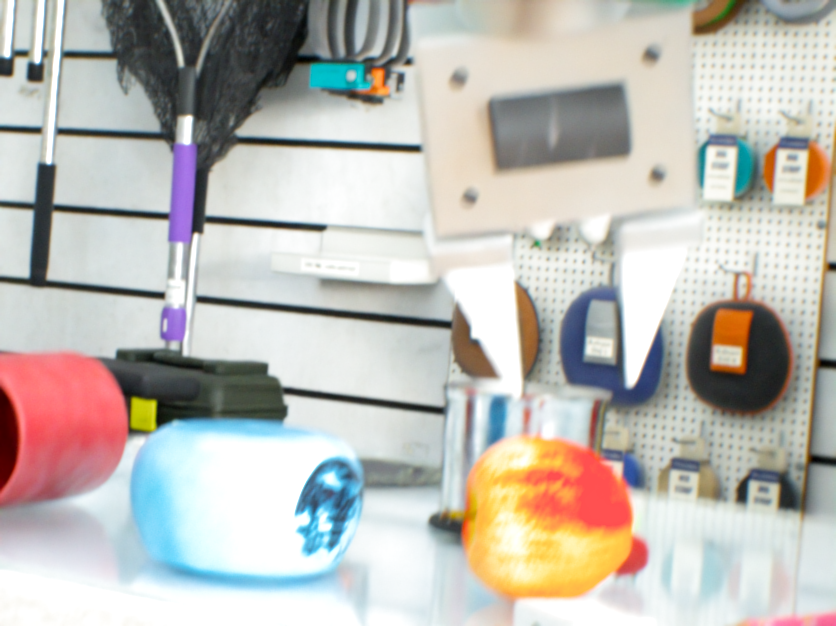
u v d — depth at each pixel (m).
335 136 3.066
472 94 0.823
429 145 0.833
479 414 1.227
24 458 1.177
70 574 1.074
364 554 1.191
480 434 1.227
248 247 3.161
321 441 1.077
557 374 2.855
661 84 0.821
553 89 0.822
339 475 1.067
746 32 2.686
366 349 3.048
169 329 3.088
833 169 2.627
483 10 0.806
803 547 1.321
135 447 1.485
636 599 1.106
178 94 3.073
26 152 3.407
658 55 0.814
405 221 3.003
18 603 1.049
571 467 1.018
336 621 0.999
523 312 2.832
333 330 3.079
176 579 1.079
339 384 3.077
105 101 3.309
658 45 0.814
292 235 3.115
